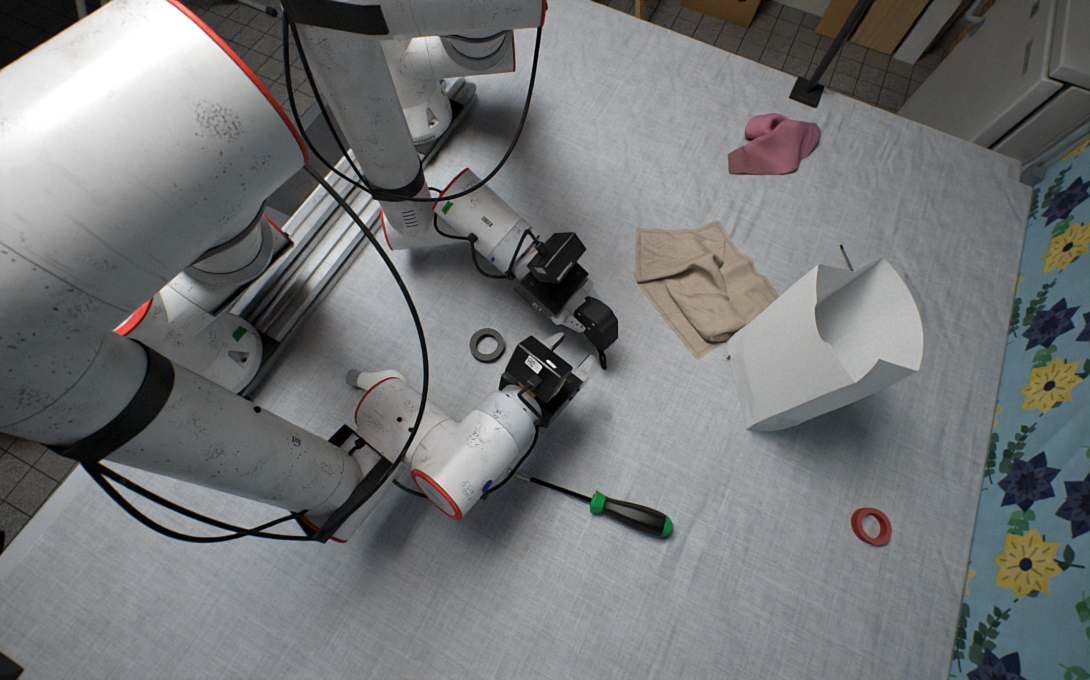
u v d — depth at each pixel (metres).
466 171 0.660
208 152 0.257
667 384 0.804
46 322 0.236
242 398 0.406
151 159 0.241
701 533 0.722
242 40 2.046
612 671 0.655
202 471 0.368
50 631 0.655
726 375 0.813
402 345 0.817
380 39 0.439
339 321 0.830
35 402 0.260
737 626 0.679
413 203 0.683
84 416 0.284
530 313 0.845
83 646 0.650
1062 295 0.779
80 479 0.729
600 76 1.054
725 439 0.773
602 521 0.724
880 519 0.727
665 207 0.933
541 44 1.084
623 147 0.984
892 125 1.024
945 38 2.101
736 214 0.931
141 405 0.308
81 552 0.691
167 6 0.244
